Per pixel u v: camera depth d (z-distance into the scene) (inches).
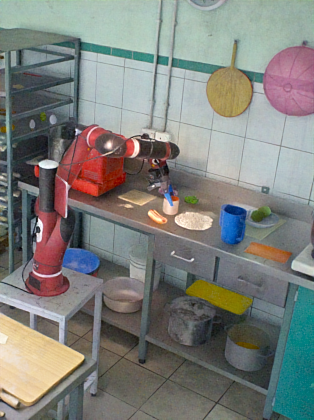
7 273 170.61
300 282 107.46
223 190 136.66
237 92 127.22
